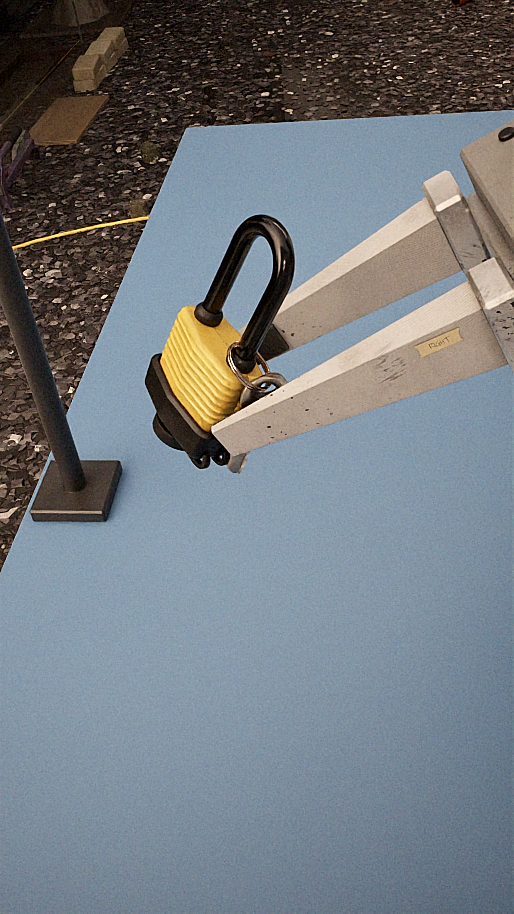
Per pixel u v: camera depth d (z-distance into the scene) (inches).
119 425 28.46
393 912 16.32
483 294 10.47
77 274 98.39
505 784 18.01
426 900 16.43
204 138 47.11
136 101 141.02
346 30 160.28
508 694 19.60
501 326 10.54
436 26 157.25
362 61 146.64
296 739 19.23
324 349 30.71
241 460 13.03
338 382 11.56
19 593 23.27
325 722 19.49
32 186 118.19
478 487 24.74
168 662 21.12
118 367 31.04
